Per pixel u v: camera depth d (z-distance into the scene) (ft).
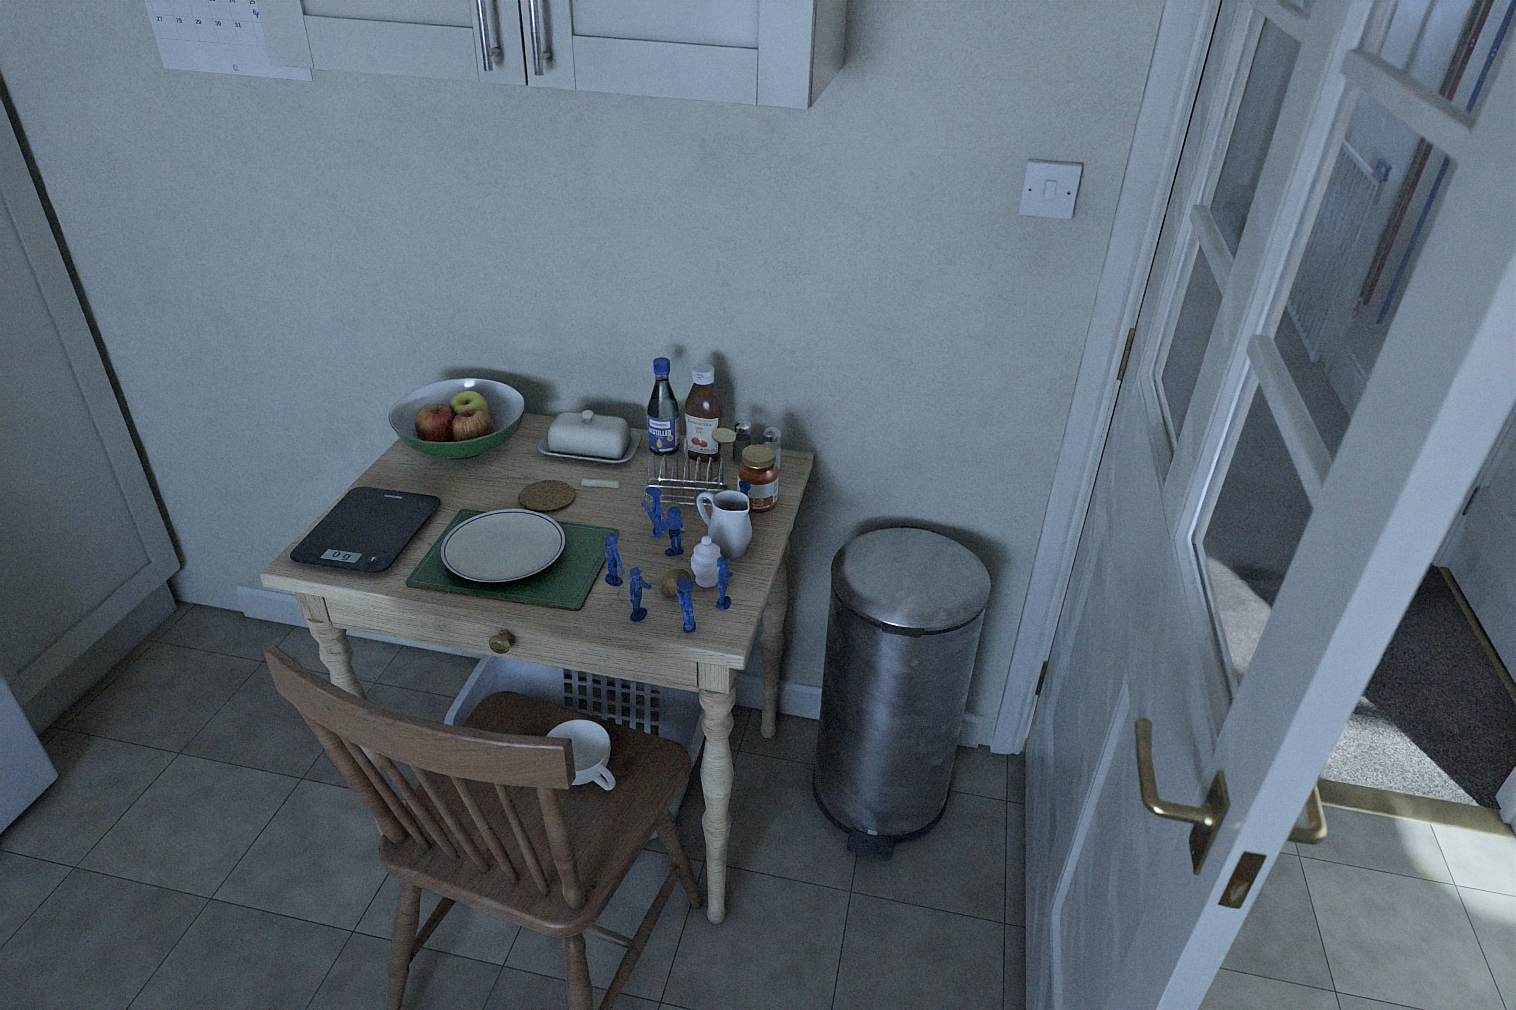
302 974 5.986
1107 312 5.544
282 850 6.690
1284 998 6.058
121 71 6.060
